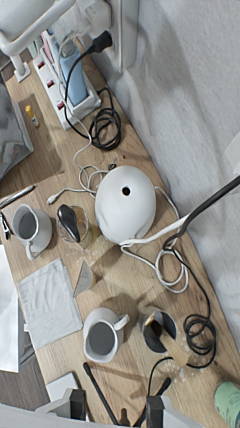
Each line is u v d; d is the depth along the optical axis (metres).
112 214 0.336
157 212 0.422
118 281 0.434
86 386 0.431
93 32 0.263
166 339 0.322
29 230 0.505
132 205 0.318
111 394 0.412
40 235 0.433
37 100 0.553
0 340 0.695
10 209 0.541
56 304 0.468
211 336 0.363
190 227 0.382
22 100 0.571
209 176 0.259
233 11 0.127
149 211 0.328
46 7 0.165
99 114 0.470
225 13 0.133
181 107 0.256
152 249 0.418
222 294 0.344
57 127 0.522
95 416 0.417
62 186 0.499
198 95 0.212
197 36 0.171
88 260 0.459
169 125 0.307
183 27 0.182
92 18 0.244
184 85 0.228
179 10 0.175
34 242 0.435
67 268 0.473
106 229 0.369
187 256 0.394
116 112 0.462
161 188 0.410
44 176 0.518
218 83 0.175
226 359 0.349
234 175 0.135
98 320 0.355
